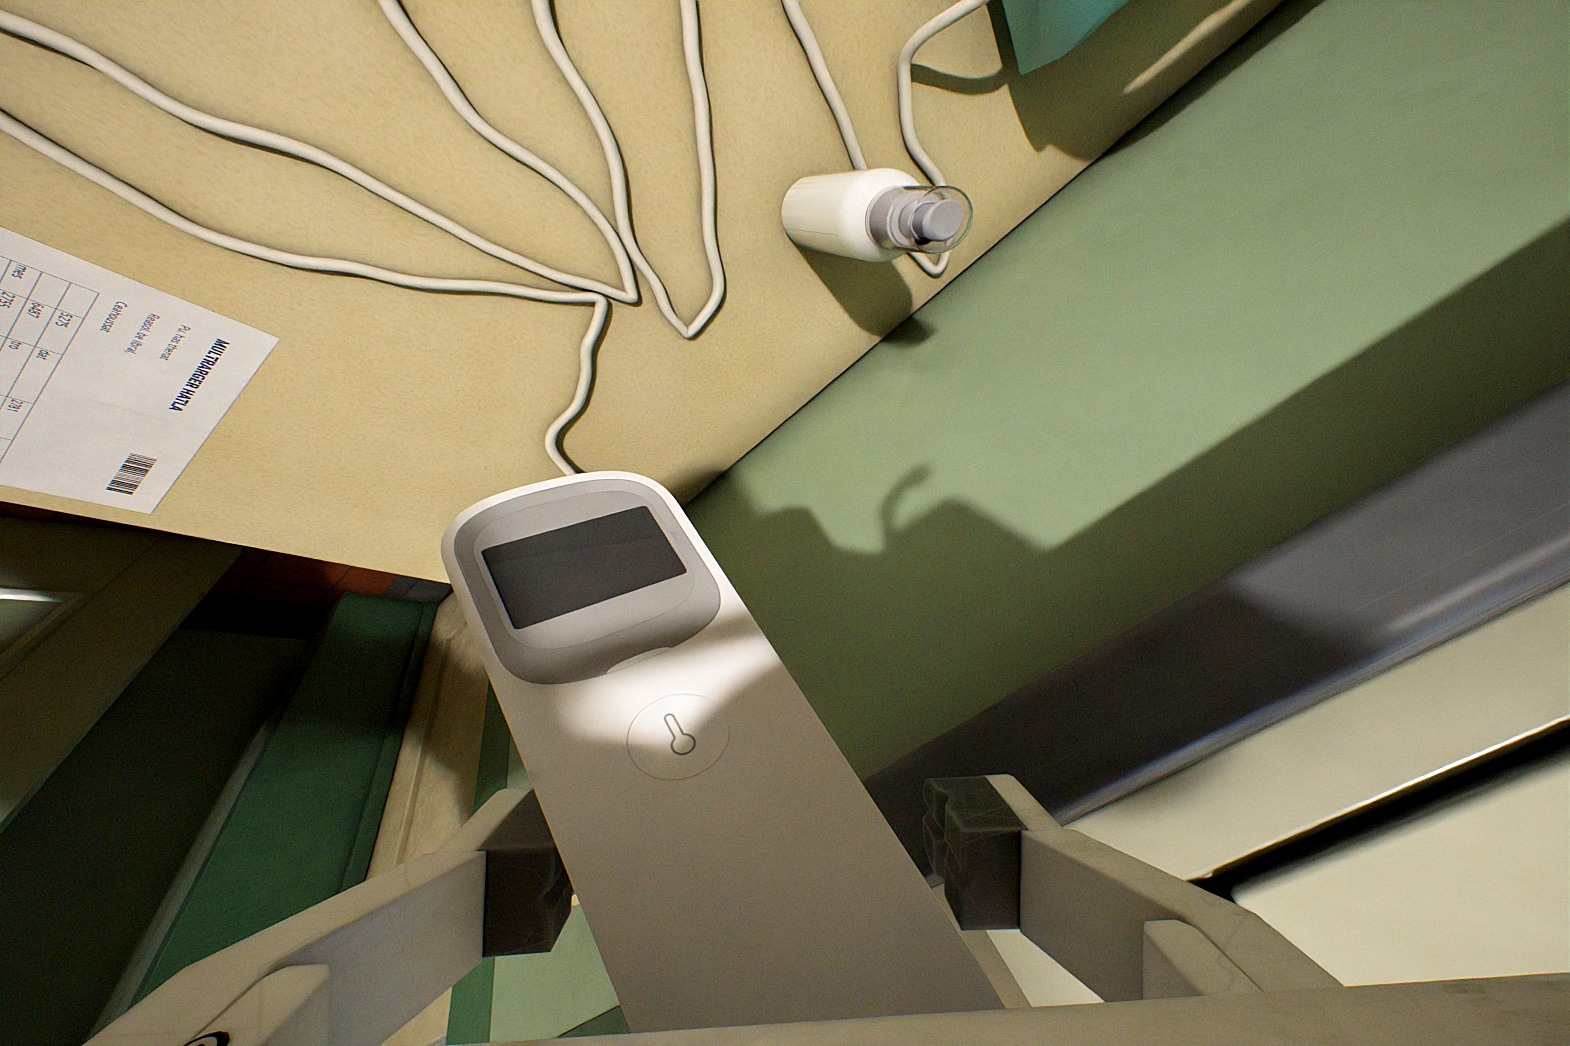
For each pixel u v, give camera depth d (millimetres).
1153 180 291
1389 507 91
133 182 198
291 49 188
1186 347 225
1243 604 97
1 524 898
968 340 317
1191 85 314
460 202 236
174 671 1015
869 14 238
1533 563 78
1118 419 227
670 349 322
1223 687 92
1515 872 127
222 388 256
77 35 171
